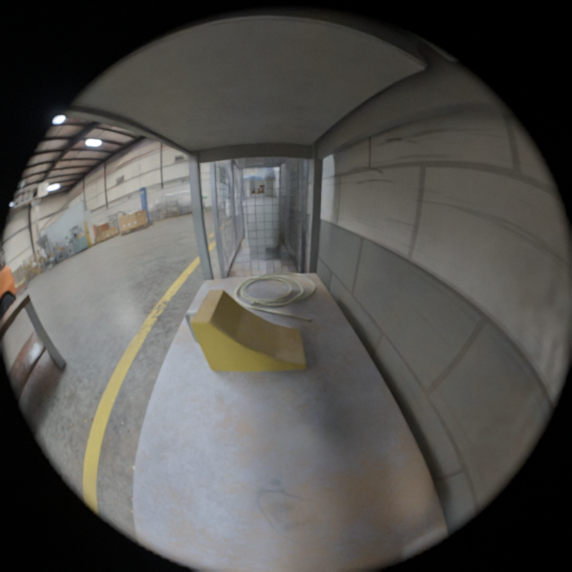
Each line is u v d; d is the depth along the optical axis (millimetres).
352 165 461
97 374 409
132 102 75
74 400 248
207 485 146
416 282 300
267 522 101
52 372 259
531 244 53
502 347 108
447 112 72
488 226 123
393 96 131
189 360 378
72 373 342
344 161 503
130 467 181
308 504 132
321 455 209
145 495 82
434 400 226
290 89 166
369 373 354
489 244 128
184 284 1121
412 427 265
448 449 144
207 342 309
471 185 129
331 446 222
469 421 129
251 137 419
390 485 135
